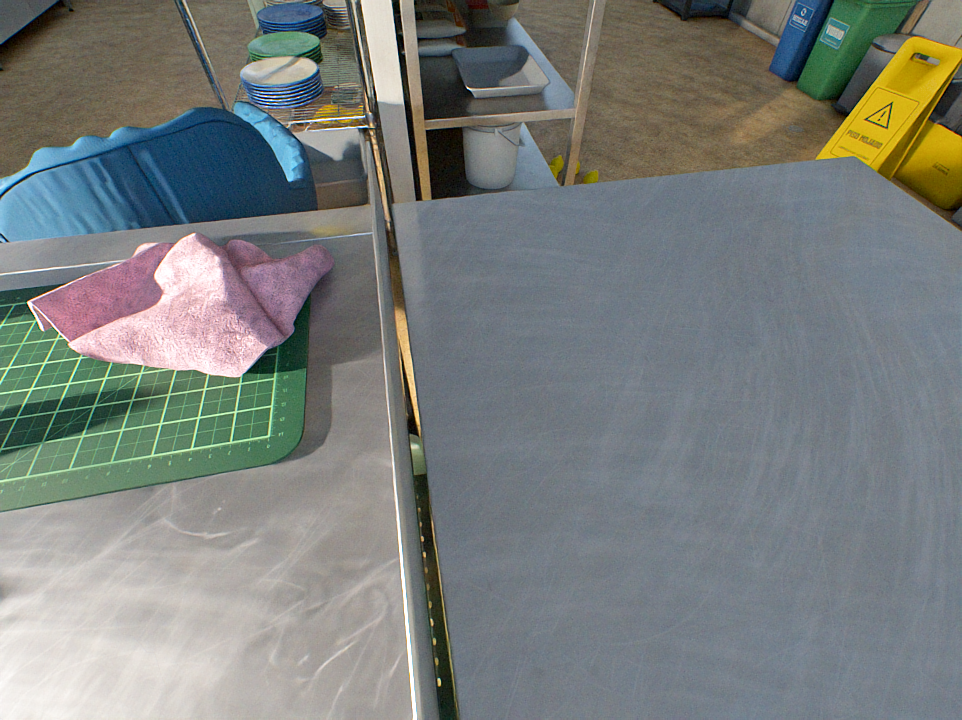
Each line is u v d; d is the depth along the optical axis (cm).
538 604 25.4
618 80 300.2
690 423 32.8
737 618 25.1
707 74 308.8
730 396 34.4
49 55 314.6
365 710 22.3
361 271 42.7
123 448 30.7
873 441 32.1
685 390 34.7
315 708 22.4
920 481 30.3
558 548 27.3
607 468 30.5
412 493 28.3
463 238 46.1
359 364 35.8
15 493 28.6
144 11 378.9
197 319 33.1
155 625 24.5
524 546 27.3
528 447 31.5
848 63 267.6
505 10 176.3
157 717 22.1
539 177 192.6
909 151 218.2
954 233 47.8
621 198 51.1
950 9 242.2
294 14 177.4
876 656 24.0
